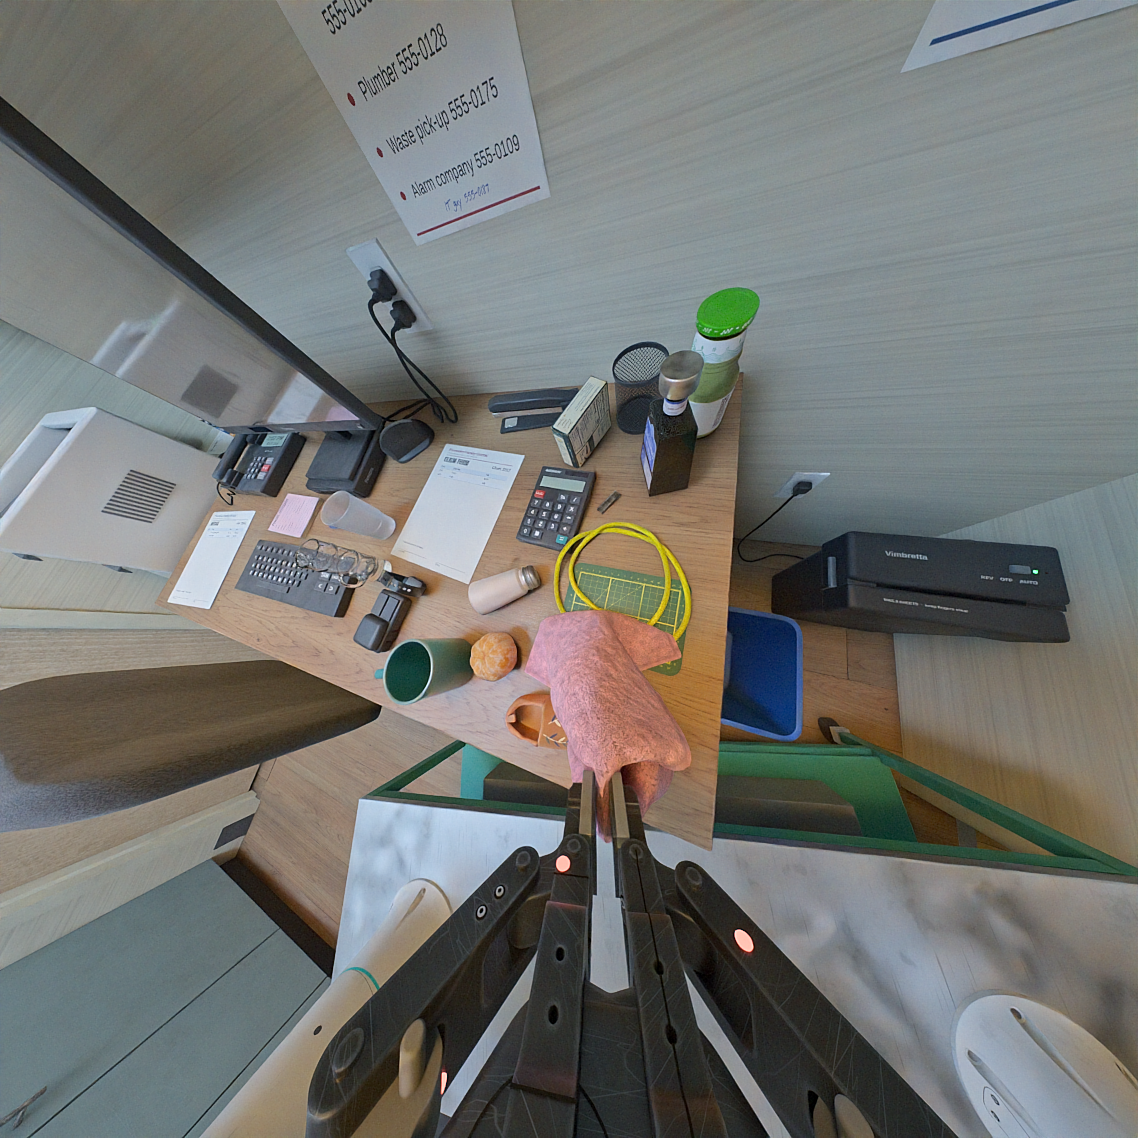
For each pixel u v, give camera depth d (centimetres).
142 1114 62.2
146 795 29.2
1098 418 38.2
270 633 54.4
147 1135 60.2
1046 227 24.4
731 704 73.5
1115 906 29.0
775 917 35.4
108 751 32.0
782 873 36.4
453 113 25.2
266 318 52.1
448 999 6.2
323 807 118.5
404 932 41.3
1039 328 30.7
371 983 35.6
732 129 23.1
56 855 86.9
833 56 19.5
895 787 58.9
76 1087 63.5
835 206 25.7
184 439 94.3
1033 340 31.8
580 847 9.2
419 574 48.1
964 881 32.1
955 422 43.1
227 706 46.1
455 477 52.6
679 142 24.2
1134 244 24.3
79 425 59.1
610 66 21.6
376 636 42.3
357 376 62.3
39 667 80.3
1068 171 21.7
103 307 30.7
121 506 64.8
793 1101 5.4
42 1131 58.3
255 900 109.5
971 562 52.7
